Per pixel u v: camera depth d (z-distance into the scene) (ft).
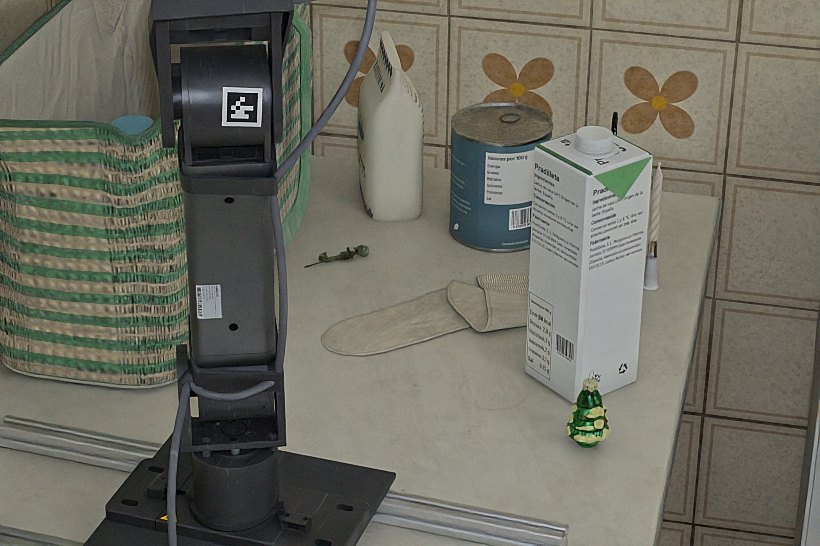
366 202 6.601
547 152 5.373
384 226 6.556
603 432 5.379
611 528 5.096
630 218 5.409
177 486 5.036
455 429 5.494
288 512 4.897
